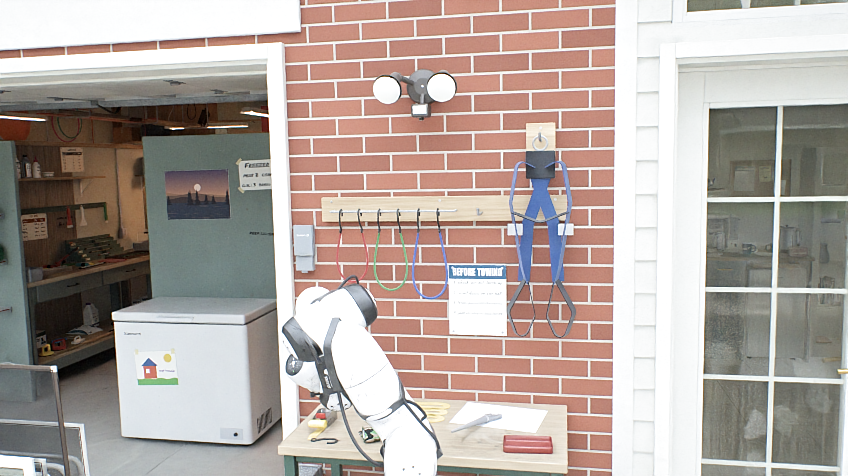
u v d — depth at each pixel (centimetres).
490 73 242.0
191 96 512.7
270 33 254.9
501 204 243.9
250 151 465.2
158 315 423.4
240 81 416.0
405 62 247.5
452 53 243.9
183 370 424.6
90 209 670.3
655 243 237.8
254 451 421.2
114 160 706.0
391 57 248.3
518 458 204.6
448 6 242.4
